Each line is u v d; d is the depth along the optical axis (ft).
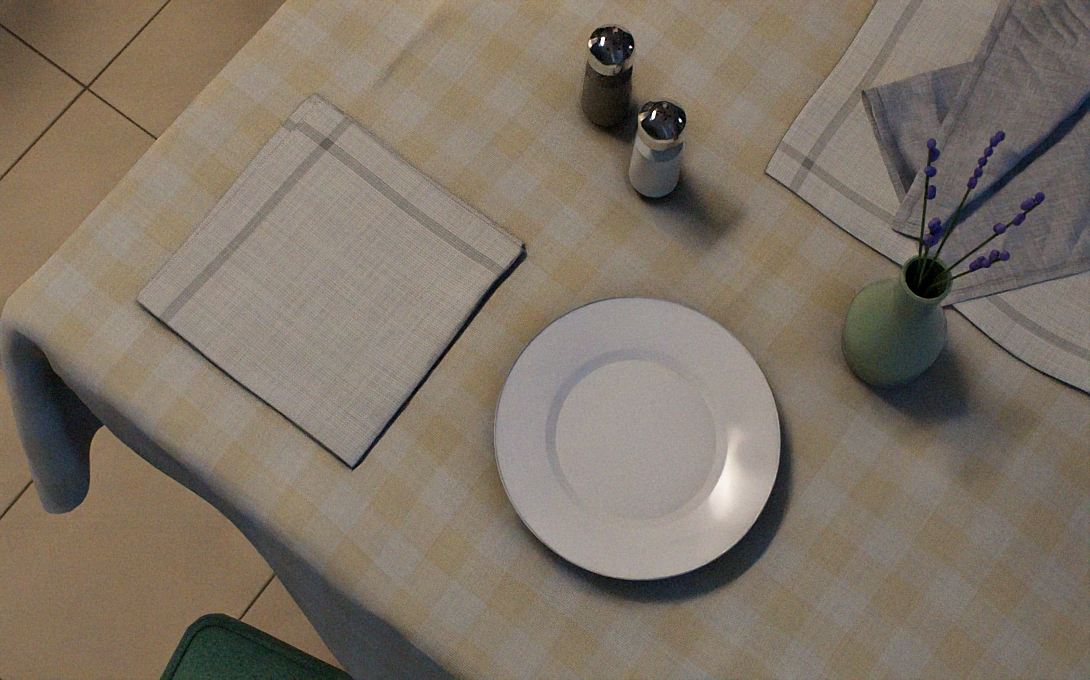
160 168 3.340
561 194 3.322
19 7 6.391
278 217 3.289
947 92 3.389
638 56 3.451
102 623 5.438
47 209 6.040
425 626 2.973
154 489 5.620
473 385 3.159
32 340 3.224
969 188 2.635
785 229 3.292
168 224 3.293
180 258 3.250
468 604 2.989
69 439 3.577
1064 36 3.427
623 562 2.966
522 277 3.249
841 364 3.178
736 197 3.320
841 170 3.337
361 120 3.389
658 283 3.245
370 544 3.032
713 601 2.995
